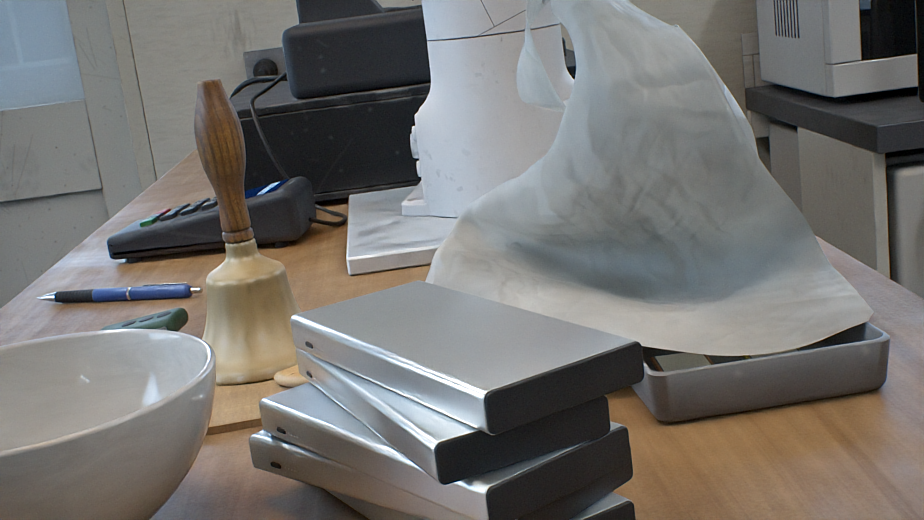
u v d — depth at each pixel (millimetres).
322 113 1152
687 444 500
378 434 424
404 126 1159
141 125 2096
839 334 574
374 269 873
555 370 383
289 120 1151
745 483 457
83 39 2210
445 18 938
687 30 2110
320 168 1164
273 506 491
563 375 385
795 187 2010
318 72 1152
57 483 400
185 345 504
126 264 1021
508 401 375
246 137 1153
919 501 425
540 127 947
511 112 939
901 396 521
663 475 473
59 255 2314
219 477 529
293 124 1152
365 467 429
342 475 451
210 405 460
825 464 464
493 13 923
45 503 402
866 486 442
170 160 2113
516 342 416
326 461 456
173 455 435
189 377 502
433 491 397
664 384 515
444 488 391
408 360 412
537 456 392
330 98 1149
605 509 417
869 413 508
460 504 386
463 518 409
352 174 1167
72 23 2202
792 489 447
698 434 509
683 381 515
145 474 424
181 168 1613
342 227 1061
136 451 416
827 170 1754
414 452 392
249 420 585
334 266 912
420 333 441
